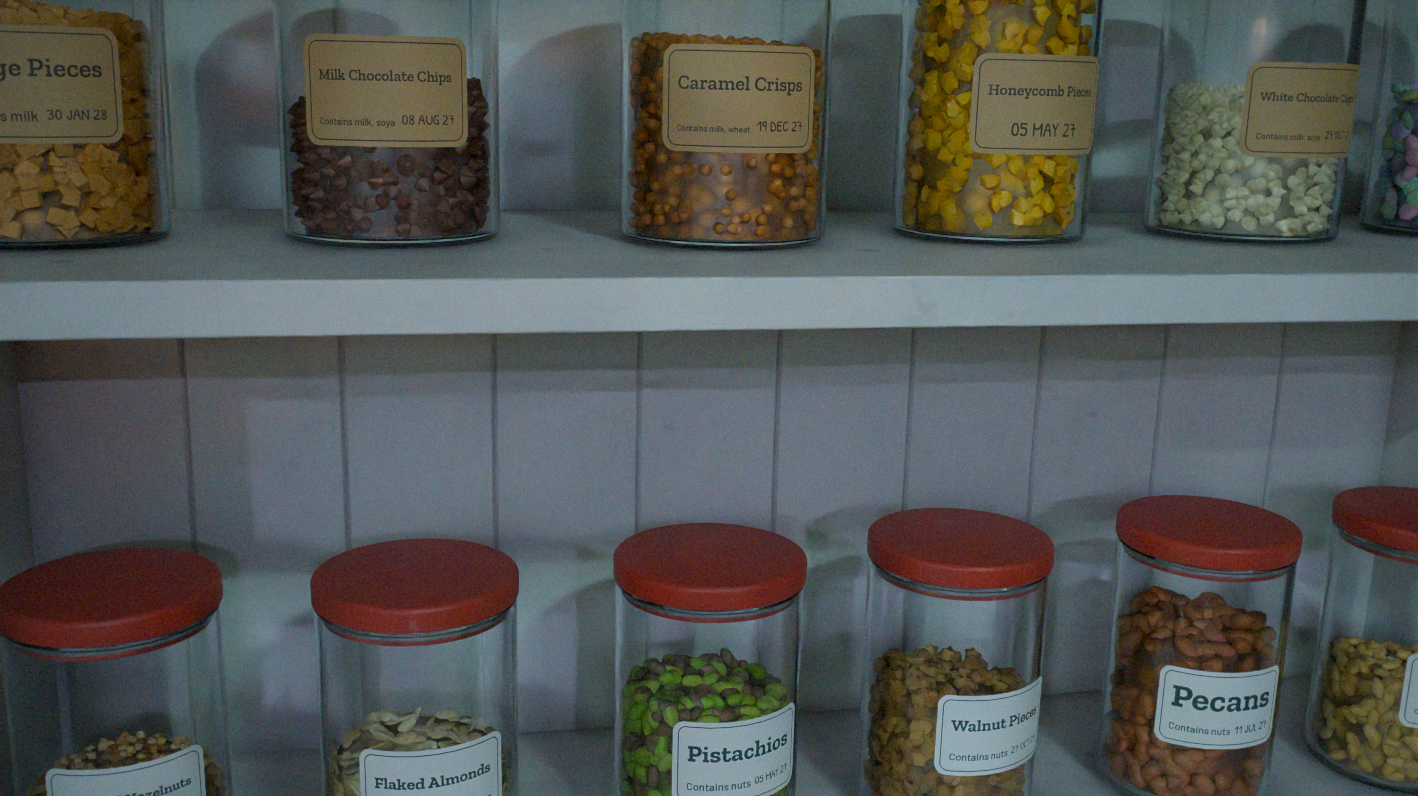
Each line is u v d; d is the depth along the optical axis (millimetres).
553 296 535
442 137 599
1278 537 767
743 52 600
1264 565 750
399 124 589
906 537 752
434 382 808
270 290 513
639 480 849
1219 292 594
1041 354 885
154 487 789
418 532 827
